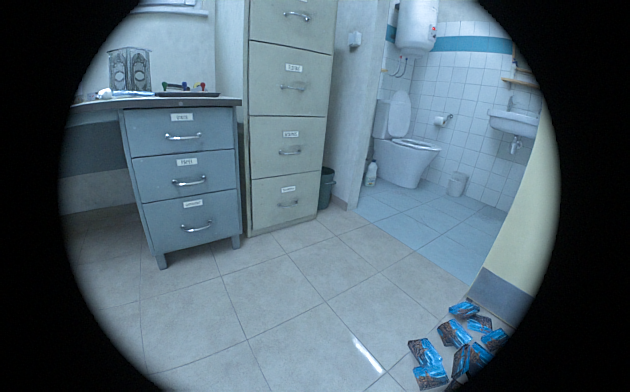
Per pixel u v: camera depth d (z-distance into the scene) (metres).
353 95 1.350
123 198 1.270
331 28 0.993
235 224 1.023
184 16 1.091
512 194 1.705
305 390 0.561
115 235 1.099
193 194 0.863
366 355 0.670
